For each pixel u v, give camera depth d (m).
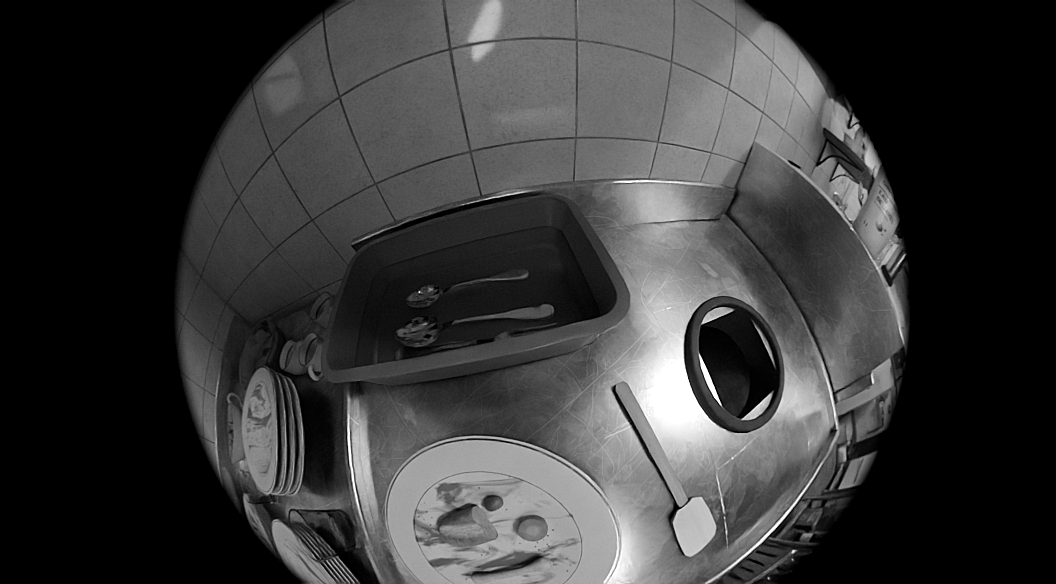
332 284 0.331
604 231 0.383
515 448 0.184
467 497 0.163
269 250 0.188
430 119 0.181
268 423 0.121
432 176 0.249
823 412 0.132
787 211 0.226
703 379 0.215
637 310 0.288
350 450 0.167
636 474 0.175
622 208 0.354
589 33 0.114
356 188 0.214
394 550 0.106
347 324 0.205
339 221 0.239
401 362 0.156
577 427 0.212
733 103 0.172
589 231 0.232
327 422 0.197
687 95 0.183
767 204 0.273
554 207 0.284
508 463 0.178
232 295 0.164
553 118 0.220
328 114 0.106
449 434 0.209
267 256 0.194
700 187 0.329
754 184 0.287
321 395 0.220
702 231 0.389
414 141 0.198
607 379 0.240
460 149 0.229
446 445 0.183
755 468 0.139
